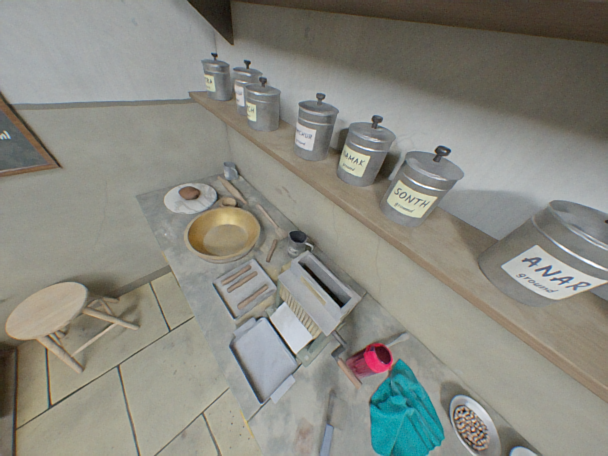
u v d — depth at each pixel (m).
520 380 0.533
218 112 0.760
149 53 0.829
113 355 1.228
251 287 0.798
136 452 0.979
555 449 0.539
